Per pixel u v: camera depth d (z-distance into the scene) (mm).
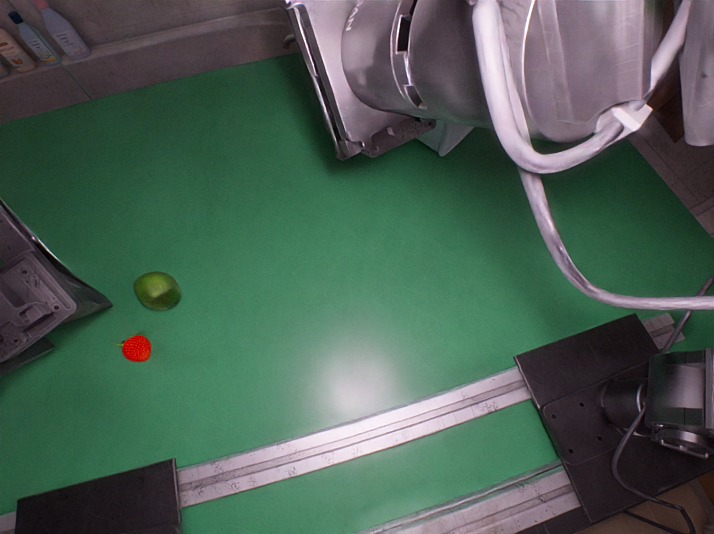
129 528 323
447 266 496
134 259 514
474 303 470
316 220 537
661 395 261
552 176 566
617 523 953
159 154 611
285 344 452
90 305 213
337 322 464
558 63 71
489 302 470
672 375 261
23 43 1105
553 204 541
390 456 389
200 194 566
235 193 565
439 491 372
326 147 605
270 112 650
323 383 429
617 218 526
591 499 325
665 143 806
